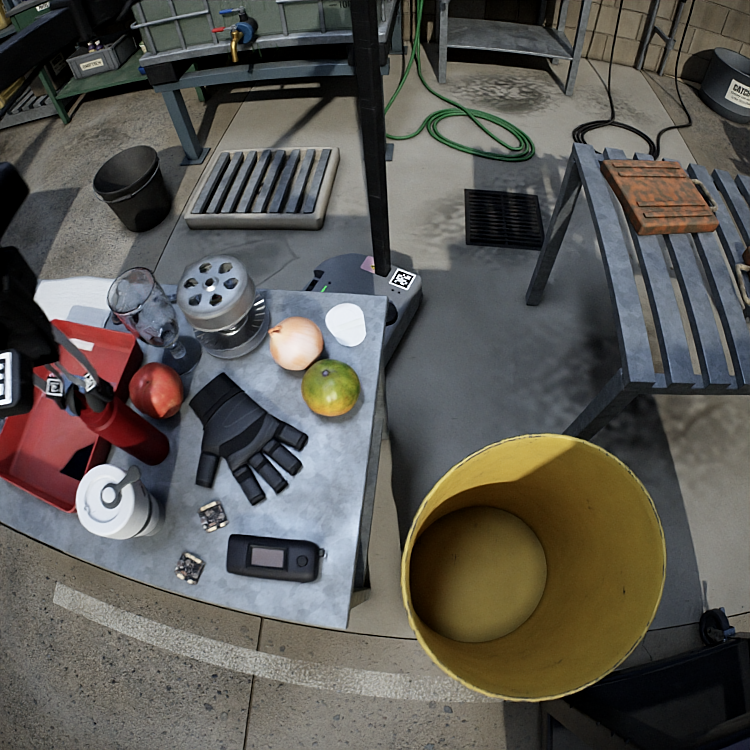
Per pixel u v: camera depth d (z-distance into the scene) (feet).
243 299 2.036
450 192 5.727
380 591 3.339
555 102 6.913
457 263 5.097
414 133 6.374
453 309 4.774
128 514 1.490
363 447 2.001
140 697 2.760
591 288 4.813
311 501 1.878
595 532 2.376
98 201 6.265
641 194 2.633
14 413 0.894
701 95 7.182
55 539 1.759
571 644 1.943
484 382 4.311
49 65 7.547
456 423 4.111
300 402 2.135
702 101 7.184
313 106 7.075
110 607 3.223
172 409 2.015
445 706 2.743
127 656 2.972
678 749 0.983
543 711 2.252
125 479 1.546
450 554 3.423
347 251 5.283
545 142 6.271
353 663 3.002
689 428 3.827
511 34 6.917
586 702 1.835
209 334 2.247
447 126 6.542
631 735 1.238
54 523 1.805
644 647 2.786
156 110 7.636
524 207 5.536
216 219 5.466
